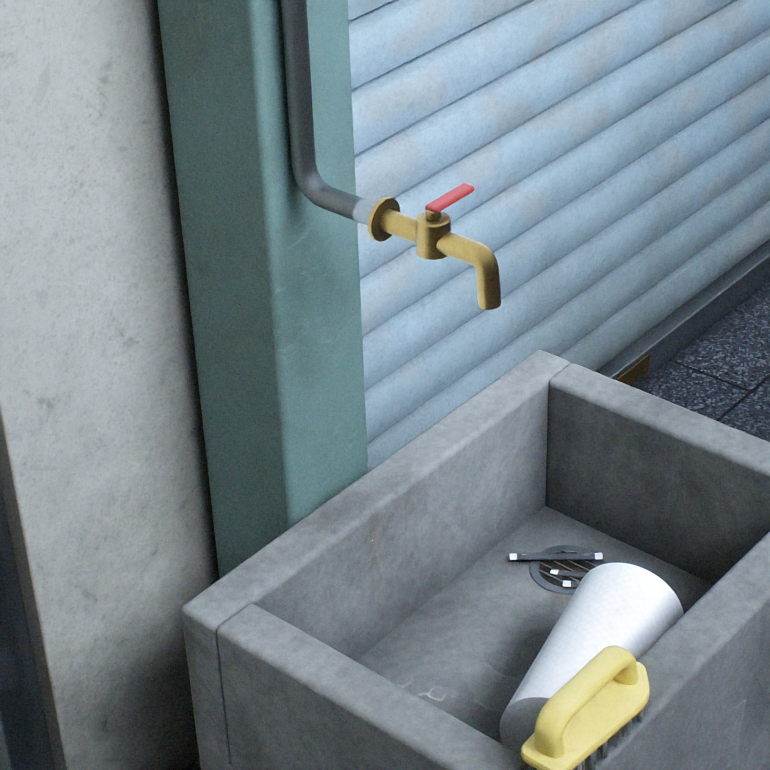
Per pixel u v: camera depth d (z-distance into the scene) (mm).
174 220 1908
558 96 2536
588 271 2777
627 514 2103
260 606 1784
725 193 3089
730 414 2924
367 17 2155
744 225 3183
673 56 2754
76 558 1975
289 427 1930
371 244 2300
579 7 2492
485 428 2016
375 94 2204
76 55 1717
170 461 2045
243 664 1732
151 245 1893
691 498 2020
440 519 2005
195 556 2145
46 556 1935
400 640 1994
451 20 2266
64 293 1816
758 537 1978
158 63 1807
